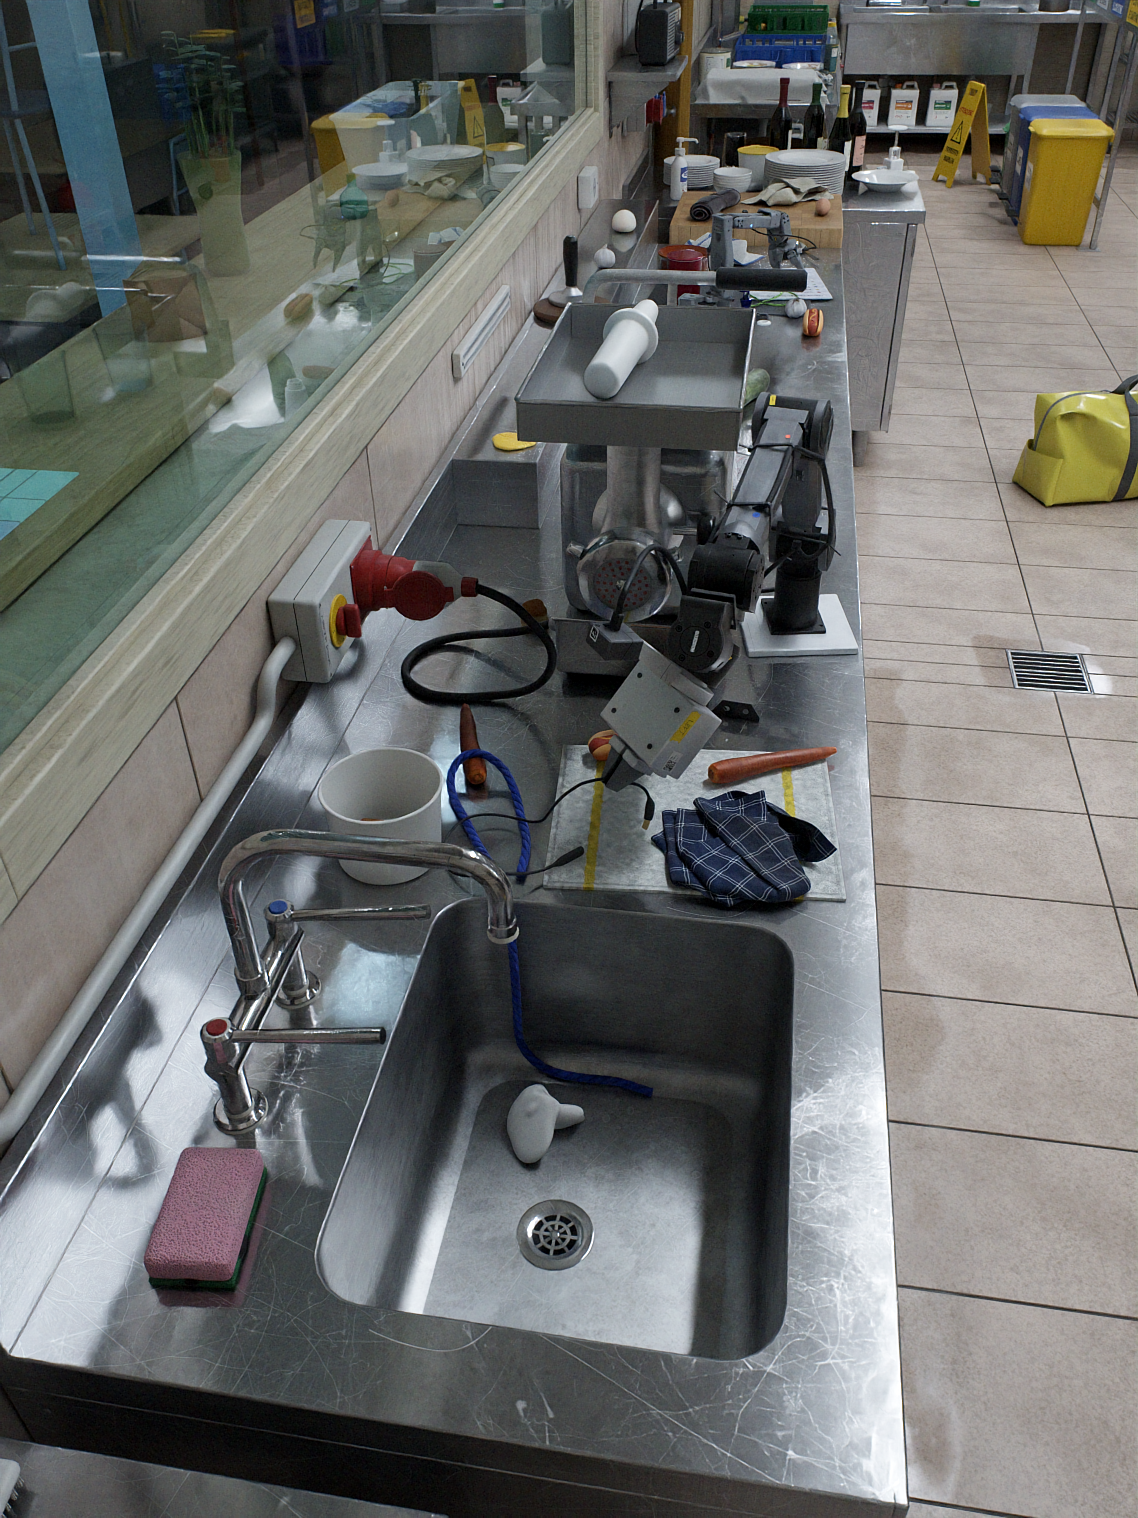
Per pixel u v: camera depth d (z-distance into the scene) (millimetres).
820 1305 956
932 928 2518
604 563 1378
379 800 1431
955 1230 1967
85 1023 1009
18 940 943
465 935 1362
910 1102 2169
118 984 1082
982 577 3724
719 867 1336
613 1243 1274
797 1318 948
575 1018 1422
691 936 1319
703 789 1479
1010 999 2359
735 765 1474
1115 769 2939
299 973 1207
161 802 1157
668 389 1441
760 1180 1308
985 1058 2245
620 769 1327
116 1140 1077
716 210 3588
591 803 1461
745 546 1284
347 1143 1085
